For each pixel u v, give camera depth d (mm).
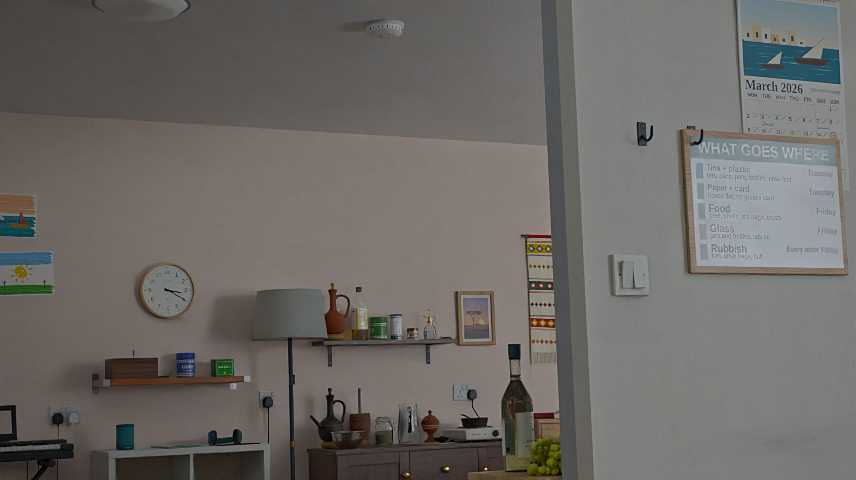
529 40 5337
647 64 2795
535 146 7645
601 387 2649
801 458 2857
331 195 7033
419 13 4902
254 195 6838
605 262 2689
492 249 7436
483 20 5024
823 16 3024
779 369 2858
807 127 2970
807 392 2886
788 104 2951
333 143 7073
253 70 5673
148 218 6575
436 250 7276
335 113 6598
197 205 6695
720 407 2776
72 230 6401
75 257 6392
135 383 6218
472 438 6841
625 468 2652
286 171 6933
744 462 2787
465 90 6189
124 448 6154
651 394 2701
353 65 5645
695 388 2753
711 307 2796
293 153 6963
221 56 5424
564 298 2728
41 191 6357
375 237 7120
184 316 6598
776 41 2954
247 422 6681
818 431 2886
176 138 6687
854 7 3082
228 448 6221
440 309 7245
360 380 6984
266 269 6820
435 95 6272
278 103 6329
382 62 5610
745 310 2836
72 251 6389
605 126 2728
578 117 2700
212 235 6712
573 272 2699
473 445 6766
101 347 6398
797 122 2958
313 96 6205
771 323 2863
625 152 2743
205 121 6685
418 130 7100
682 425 2727
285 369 6804
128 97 6101
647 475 2674
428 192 7296
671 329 2743
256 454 6393
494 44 5380
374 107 6490
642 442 2678
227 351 6677
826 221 2951
